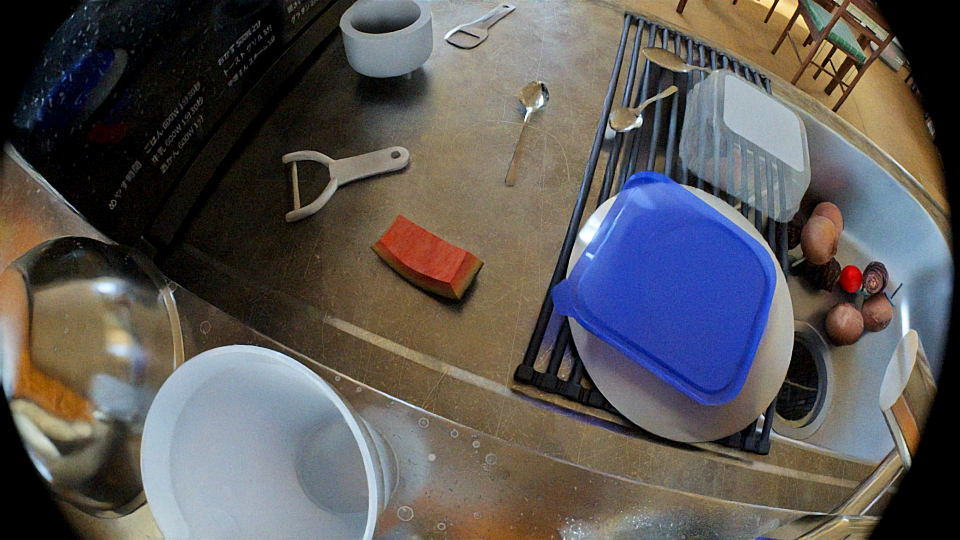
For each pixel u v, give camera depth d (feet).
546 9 1.638
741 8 6.883
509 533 0.547
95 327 0.462
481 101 1.374
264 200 1.201
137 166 0.868
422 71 1.432
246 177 1.235
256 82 1.231
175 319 0.649
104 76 0.640
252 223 1.168
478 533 0.546
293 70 1.388
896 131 5.916
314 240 1.151
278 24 1.180
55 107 0.531
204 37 0.906
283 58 1.300
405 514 0.555
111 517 0.476
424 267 1.057
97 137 0.695
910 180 1.422
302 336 1.027
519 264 1.139
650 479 0.901
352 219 1.180
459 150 1.285
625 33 1.554
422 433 0.607
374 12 1.306
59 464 0.361
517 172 1.247
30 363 0.350
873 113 6.003
